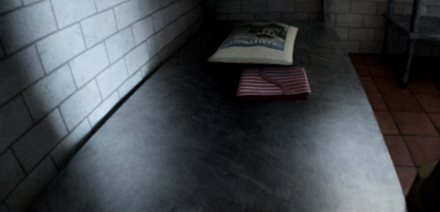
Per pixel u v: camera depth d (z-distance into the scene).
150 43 0.981
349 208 0.406
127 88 0.851
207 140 0.599
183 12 1.266
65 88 0.589
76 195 0.473
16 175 0.451
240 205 0.438
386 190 0.424
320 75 0.831
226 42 0.924
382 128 0.886
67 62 0.592
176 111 0.716
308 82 0.797
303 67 0.892
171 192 0.474
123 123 0.685
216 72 0.911
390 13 1.241
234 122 0.651
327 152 0.529
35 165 0.502
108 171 0.530
